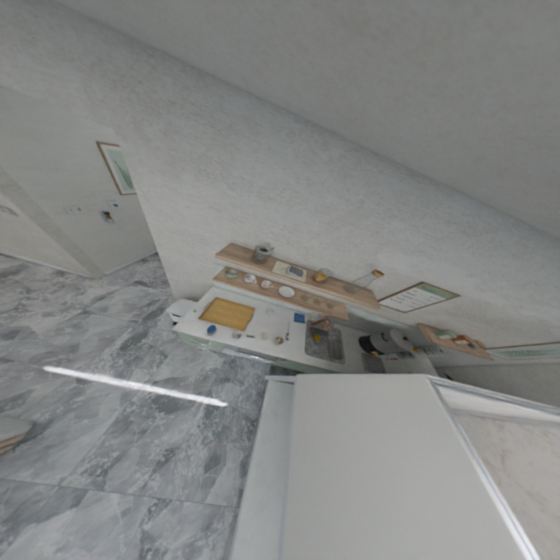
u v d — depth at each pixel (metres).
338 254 0.927
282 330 1.385
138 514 0.924
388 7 0.133
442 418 0.404
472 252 0.763
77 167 1.284
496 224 0.645
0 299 1.491
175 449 1.149
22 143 1.002
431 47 0.149
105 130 1.318
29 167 1.074
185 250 1.164
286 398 1.465
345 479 0.529
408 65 0.177
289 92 0.361
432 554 0.323
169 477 1.052
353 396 0.654
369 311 1.388
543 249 0.691
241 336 1.136
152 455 1.097
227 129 0.557
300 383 1.035
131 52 0.456
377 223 0.733
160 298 2.040
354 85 0.246
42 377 1.206
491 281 0.882
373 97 0.256
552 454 0.886
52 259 1.728
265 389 1.633
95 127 1.256
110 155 1.425
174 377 1.466
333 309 1.244
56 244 1.443
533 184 0.313
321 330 1.574
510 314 1.078
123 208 1.795
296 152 0.574
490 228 0.661
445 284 0.964
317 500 0.574
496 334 1.313
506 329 1.229
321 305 1.233
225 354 1.771
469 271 0.855
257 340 1.232
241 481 1.136
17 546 0.769
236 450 1.243
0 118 0.898
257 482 1.037
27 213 1.174
